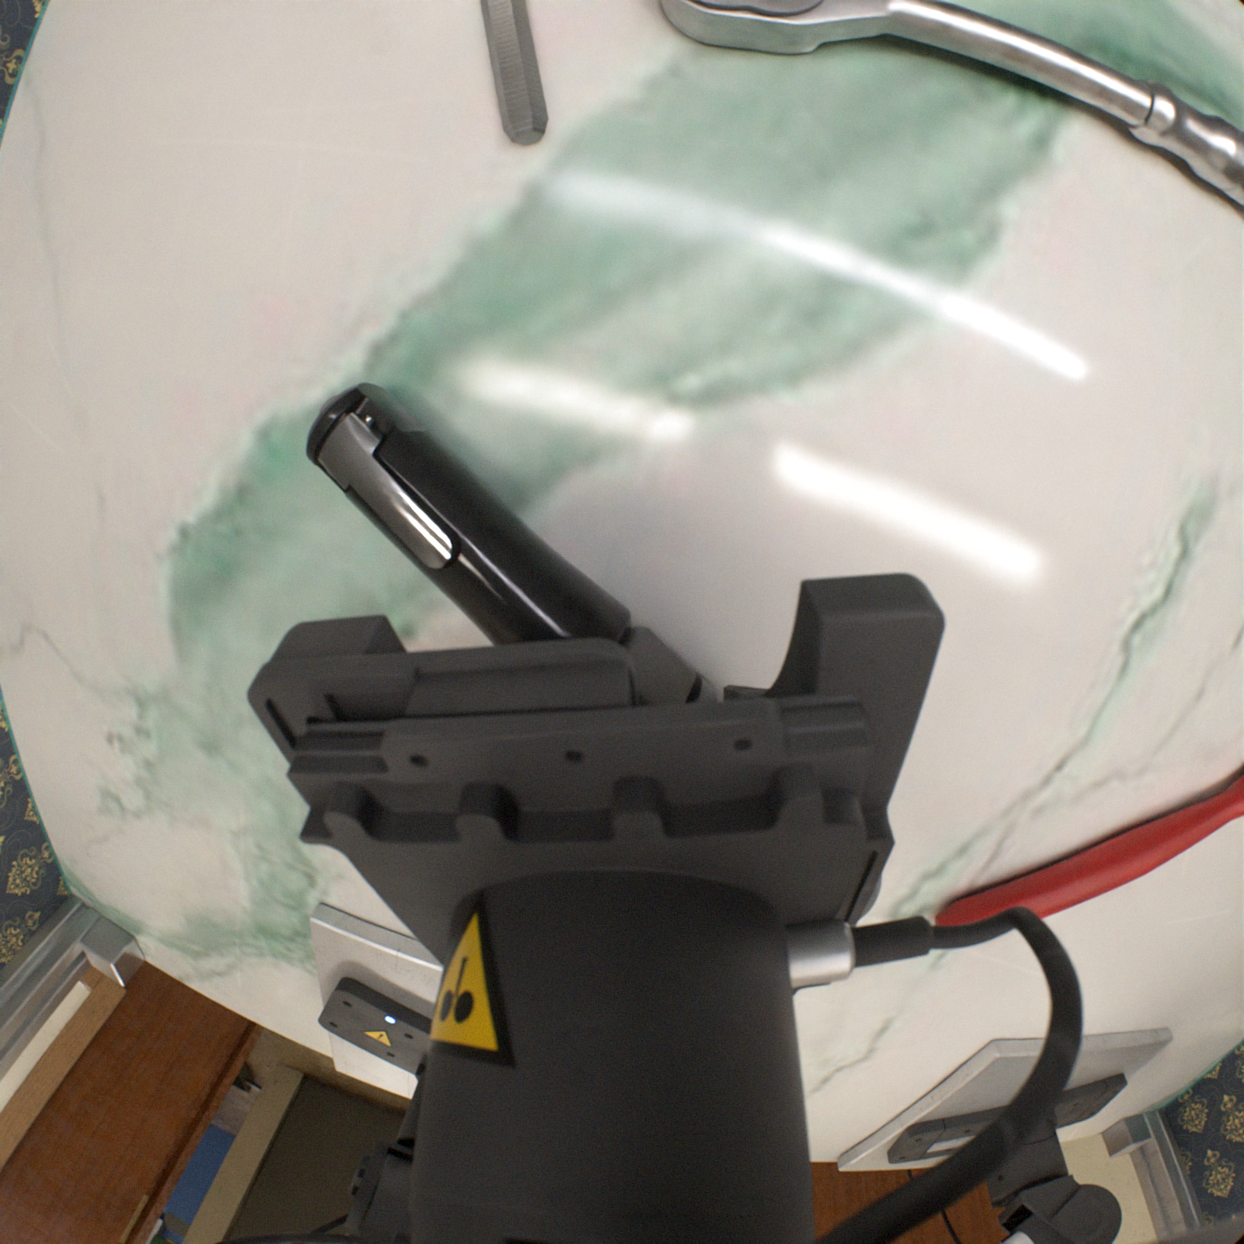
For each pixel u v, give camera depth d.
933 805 0.216
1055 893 0.204
